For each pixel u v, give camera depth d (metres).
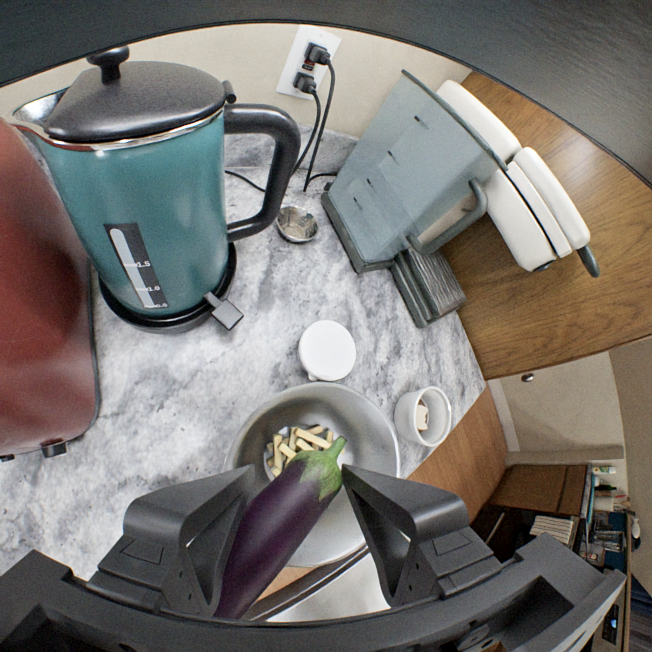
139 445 0.171
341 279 0.367
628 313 0.191
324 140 0.375
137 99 0.063
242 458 0.199
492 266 0.402
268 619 0.159
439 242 0.268
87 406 0.139
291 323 0.301
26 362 0.074
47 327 0.102
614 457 0.817
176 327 0.215
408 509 0.052
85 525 0.106
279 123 0.135
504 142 0.190
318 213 0.402
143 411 0.186
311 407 0.256
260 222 0.246
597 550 0.572
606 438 0.958
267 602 0.192
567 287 0.281
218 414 0.222
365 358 0.332
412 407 0.285
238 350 0.258
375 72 0.271
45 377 0.090
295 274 0.332
